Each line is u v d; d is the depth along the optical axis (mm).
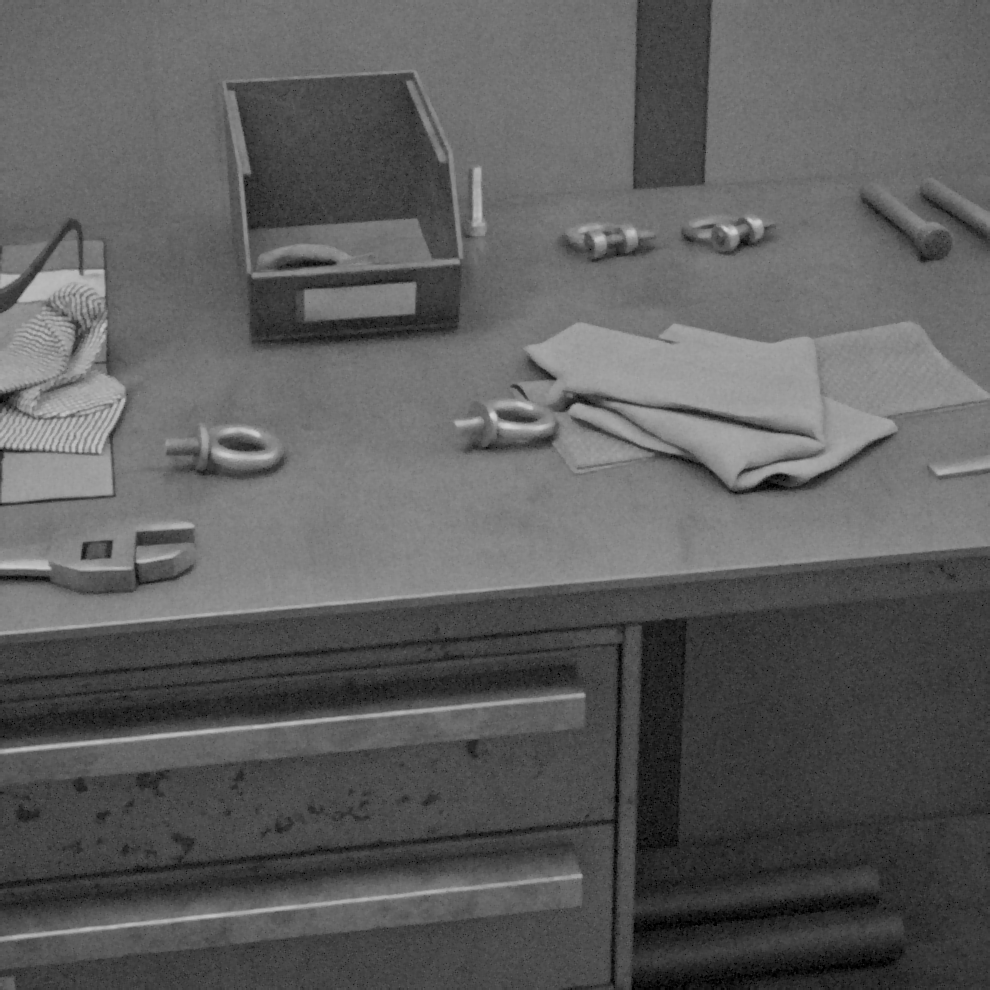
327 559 1301
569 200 1816
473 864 1396
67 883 1367
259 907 1360
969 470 1387
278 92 1705
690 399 1430
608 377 1455
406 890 1374
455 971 1448
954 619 2101
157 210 1783
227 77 1742
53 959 1348
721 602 1348
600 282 1664
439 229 1635
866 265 1690
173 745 1290
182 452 1390
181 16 1713
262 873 1386
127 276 1681
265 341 1574
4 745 1279
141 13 1707
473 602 1319
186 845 1366
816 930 1979
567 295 1643
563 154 1817
